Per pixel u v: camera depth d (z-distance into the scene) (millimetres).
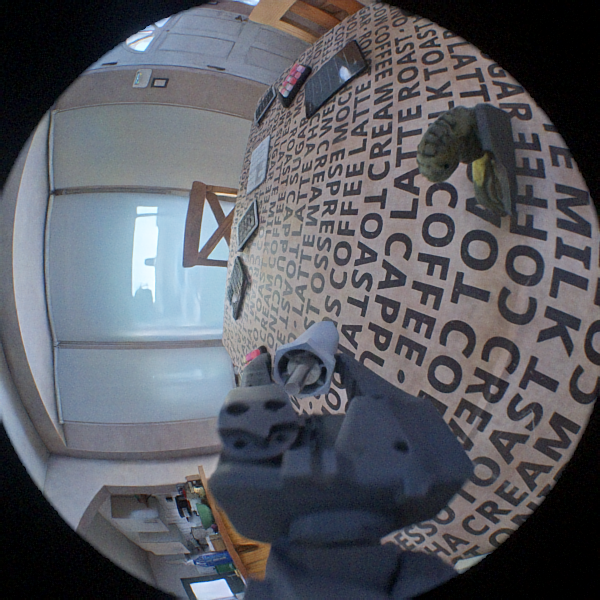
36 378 853
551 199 71
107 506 1284
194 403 1828
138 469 1334
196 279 1861
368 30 161
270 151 481
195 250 1097
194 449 1708
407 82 152
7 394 547
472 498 104
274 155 459
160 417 1624
